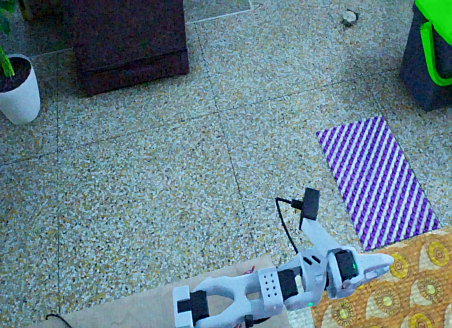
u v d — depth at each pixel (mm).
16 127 2325
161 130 2304
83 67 2242
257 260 937
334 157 2191
